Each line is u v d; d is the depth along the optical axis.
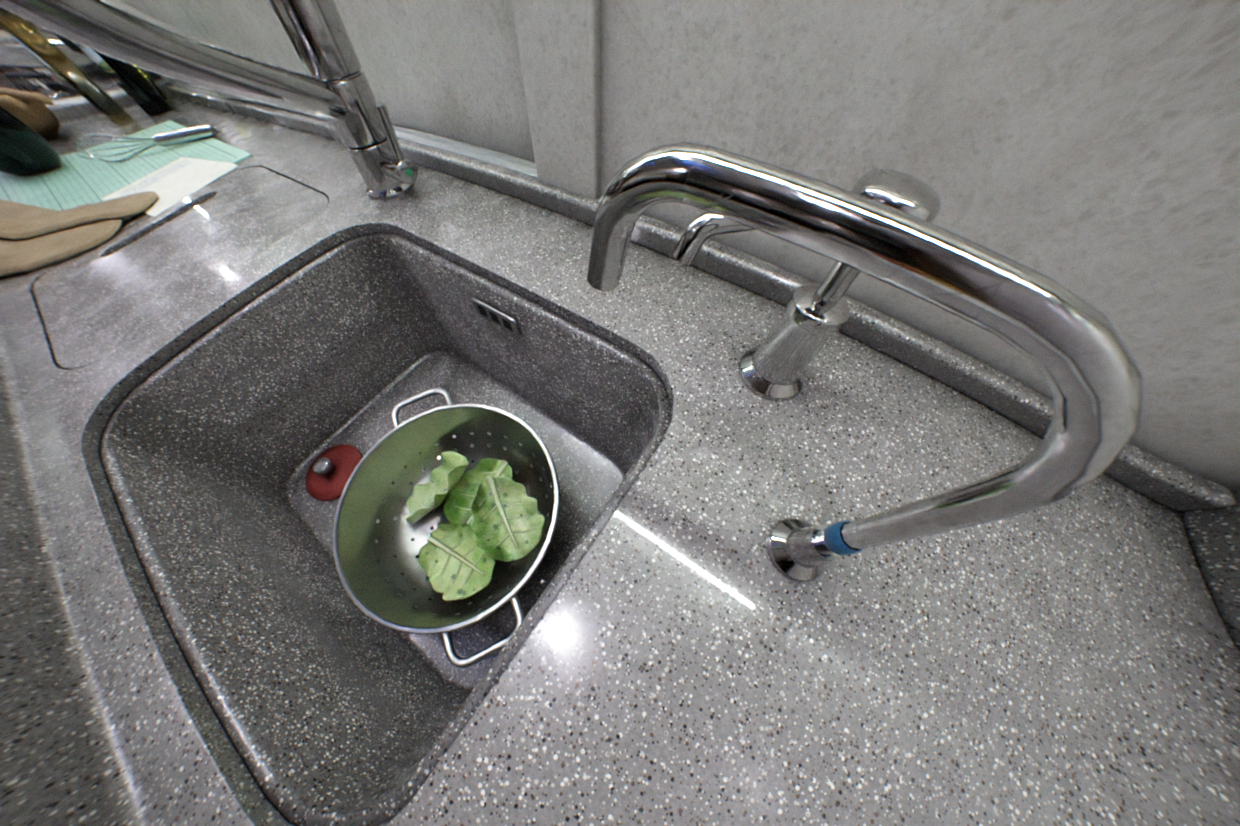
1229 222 0.110
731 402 0.214
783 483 0.187
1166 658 0.134
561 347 0.290
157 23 0.158
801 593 0.158
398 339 0.443
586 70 0.216
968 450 0.196
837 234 0.054
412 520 0.321
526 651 0.147
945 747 0.123
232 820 0.110
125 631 0.143
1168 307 0.131
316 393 0.382
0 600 0.132
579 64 0.215
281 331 0.318
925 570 0.162
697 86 0.195
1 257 0.310
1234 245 0.112
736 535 0.173
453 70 0.299
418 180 0.372
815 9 0.138
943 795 0.115
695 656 0.146
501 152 0.350
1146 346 0.145
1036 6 0.102
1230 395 0.138
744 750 0.128
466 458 0.386
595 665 0.145
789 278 0.244
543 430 0.431
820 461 0.194
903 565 0.163
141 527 0.184
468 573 0.321
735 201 0.060
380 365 0.439
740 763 0.126
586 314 0.254
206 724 0.130
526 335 0.312
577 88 0.229
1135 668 0.133
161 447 0.255
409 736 0.201
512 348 0.354
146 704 0.128
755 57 0.167
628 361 0.249
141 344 0.248
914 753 0.123
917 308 0.214
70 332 0.261
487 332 0.363
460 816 0.117
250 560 0.244
